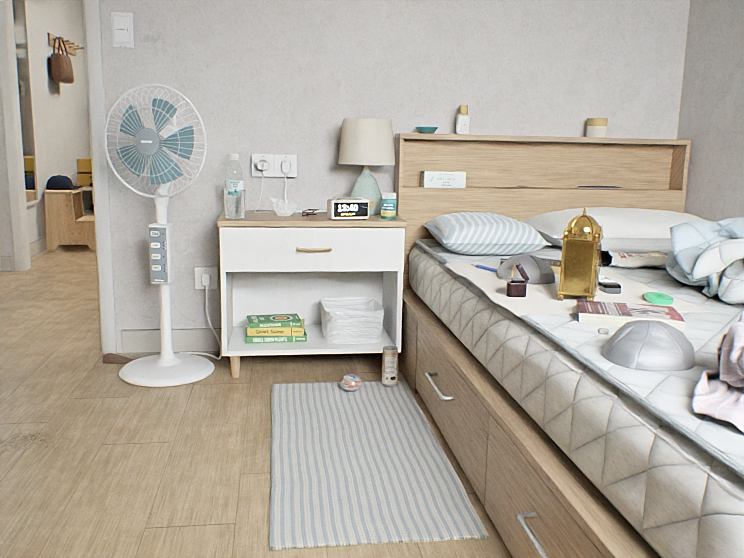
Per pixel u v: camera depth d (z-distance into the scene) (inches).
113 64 100.38
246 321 108.68
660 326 45.47
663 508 35.84
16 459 71.62
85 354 106.84
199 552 56.12
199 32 101.15
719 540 31.40
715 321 57.32
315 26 103.16
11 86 164.50
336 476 69.10
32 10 195.98
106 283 105.38
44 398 88.50
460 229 86.47
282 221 92.43
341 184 107.97
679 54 111.43
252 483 67.63
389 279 104.10
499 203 106.74
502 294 65.59
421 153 107.62
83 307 136.44
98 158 101.96
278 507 62.79
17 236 170.54
